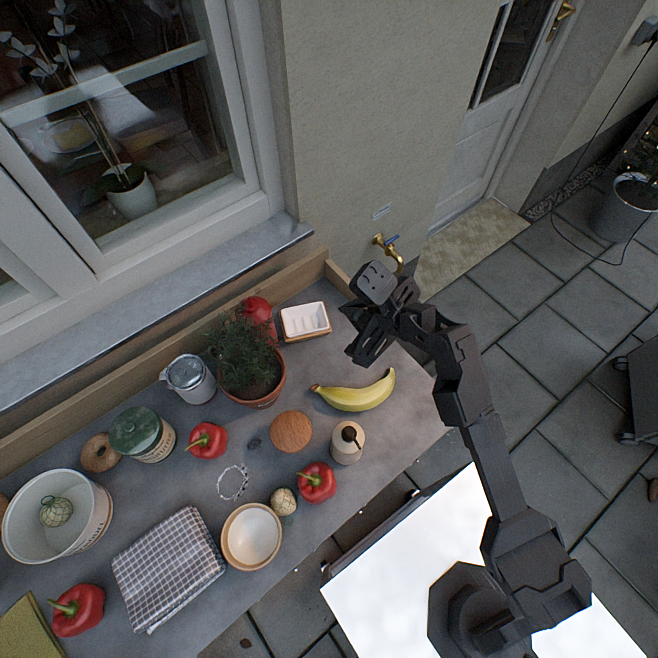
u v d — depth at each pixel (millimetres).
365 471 897
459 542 875
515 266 2259
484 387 492
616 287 2200
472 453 507
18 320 860
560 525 1623
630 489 1692
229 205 1030
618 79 1868
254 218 1079
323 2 699
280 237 1083
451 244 2333
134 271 947
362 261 1522
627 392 1901
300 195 1024
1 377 881
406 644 788
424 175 1355
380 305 512
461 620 741
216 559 761
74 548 751
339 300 1117
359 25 778
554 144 2037
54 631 706
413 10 834
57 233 775
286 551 820
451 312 2107
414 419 955
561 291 2180
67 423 889
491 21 1014
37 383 875
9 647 734
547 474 1717
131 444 796
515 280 2212
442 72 1034
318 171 1003
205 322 953
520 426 1817
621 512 1648
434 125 1182
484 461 494
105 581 792
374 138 1050
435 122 1174
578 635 798
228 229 1046
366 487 881
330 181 1061
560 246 2334
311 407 967
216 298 1108
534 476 1713
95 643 745
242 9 689
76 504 856
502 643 638
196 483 881
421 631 798
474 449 491
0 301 836
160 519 846
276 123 894
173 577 739
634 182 2072
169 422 946
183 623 761
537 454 1758
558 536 509
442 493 922
